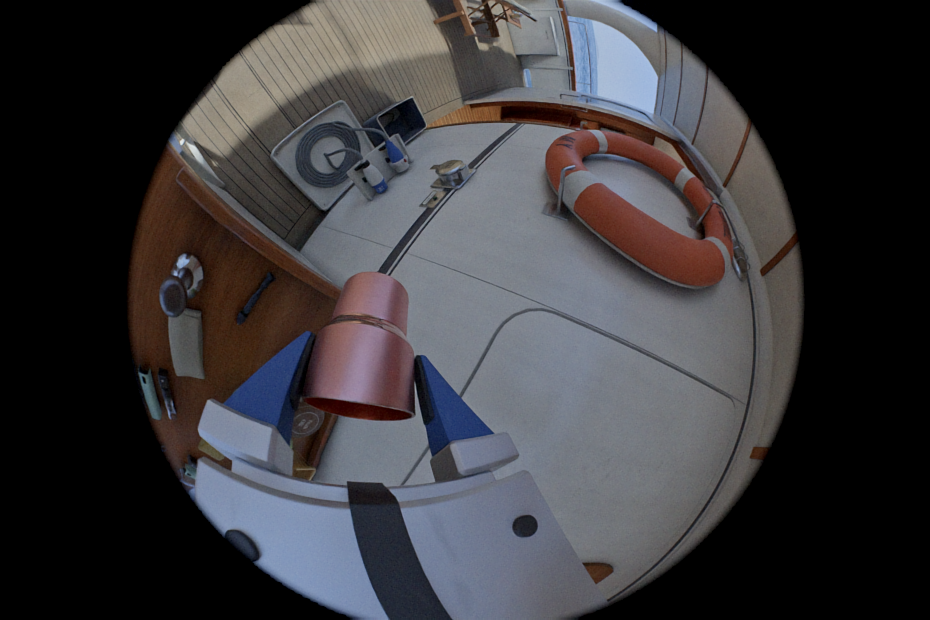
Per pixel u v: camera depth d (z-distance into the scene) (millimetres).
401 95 763
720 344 166
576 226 389
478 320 364
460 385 324
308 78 257
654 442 169
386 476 273
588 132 400
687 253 191
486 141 674
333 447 320
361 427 330
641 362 242
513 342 325
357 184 598
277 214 606
